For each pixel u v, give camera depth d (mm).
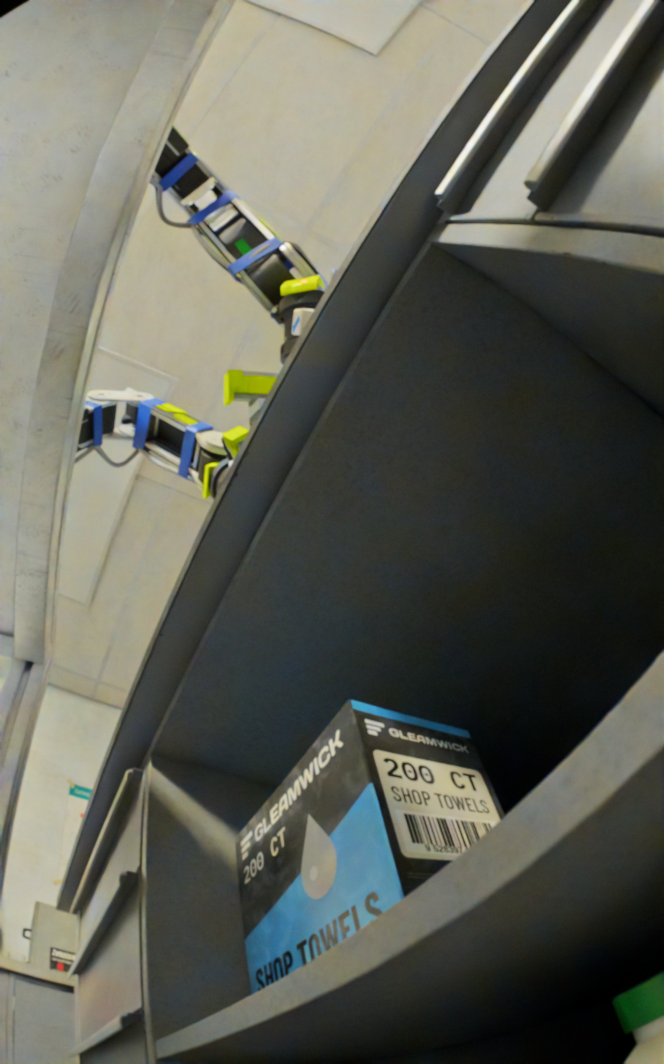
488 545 524
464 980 204
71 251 351
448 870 159
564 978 275
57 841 2063
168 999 351
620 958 292
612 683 676
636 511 537
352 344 426
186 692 553
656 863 167
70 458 475
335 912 343
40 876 1860
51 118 310
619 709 130
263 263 589
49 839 2046
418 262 384
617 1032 468
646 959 353
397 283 406
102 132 331
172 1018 335
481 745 684
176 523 2467
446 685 611
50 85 291
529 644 603
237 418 2278
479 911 146
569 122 202
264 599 511
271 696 574
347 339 423
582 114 198
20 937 1552
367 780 381
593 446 489
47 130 315
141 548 2496
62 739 2562
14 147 315
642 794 126
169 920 427
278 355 2174
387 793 375
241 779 635
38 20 244
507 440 472
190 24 266
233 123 1640
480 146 331
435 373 431
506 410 457
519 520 516
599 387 459
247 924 438
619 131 197
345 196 1877
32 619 509
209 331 2071
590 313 292
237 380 554
